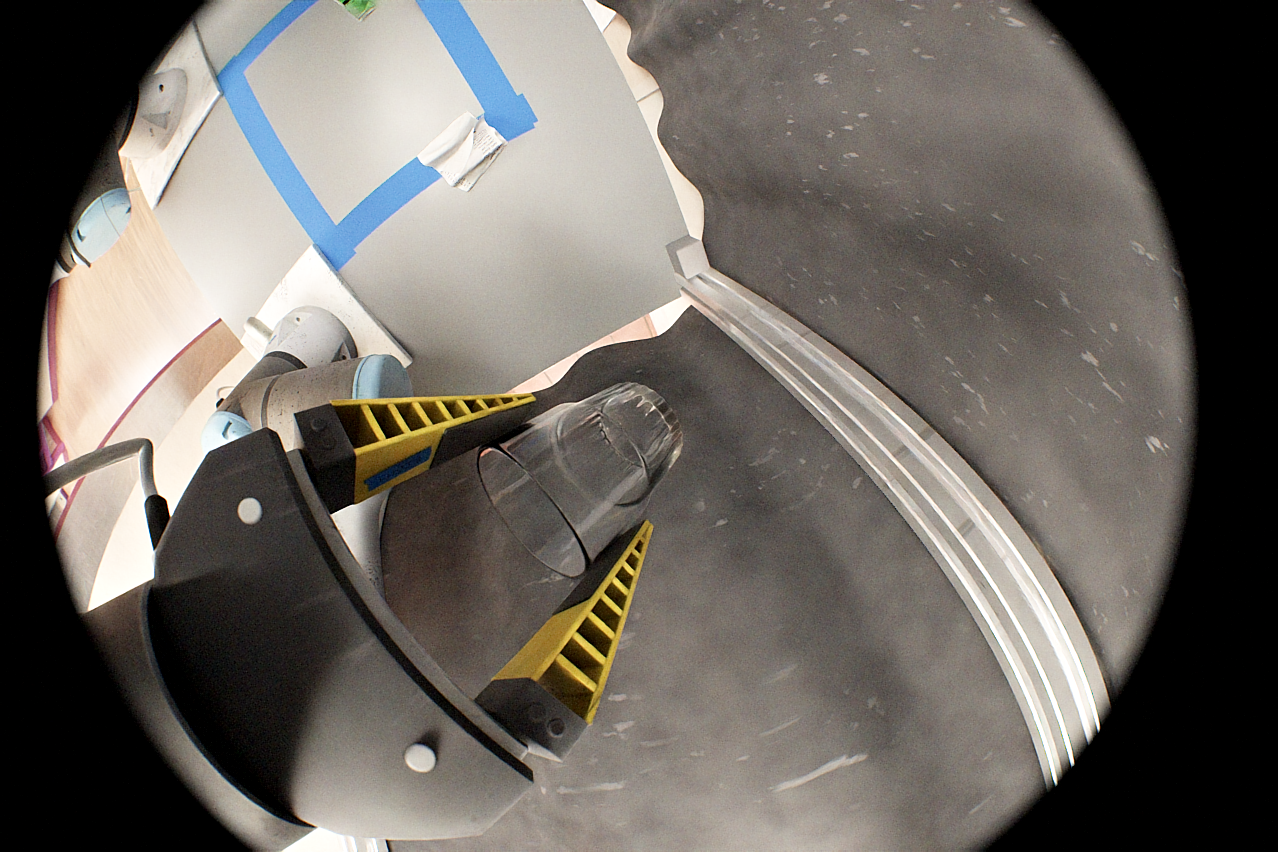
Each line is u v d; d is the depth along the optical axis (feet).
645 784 0.397
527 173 0.951
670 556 0.745
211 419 0.459
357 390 0.640
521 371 1.443
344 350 1.016
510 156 0.896
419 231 0.957
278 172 0.588
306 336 0.843
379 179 0.789
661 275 1.336
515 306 1.252
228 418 0.489
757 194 0.785
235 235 0.621
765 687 0.462
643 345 1.461
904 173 0.320
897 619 0.461
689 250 1.174
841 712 0.364
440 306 1.155
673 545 0.760
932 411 0.492
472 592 0.955
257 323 0.743
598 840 0.290
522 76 0.720
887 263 0.505
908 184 0.327
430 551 1.119
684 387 1.199
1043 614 0.167
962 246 0.298
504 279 1.171
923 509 0.440
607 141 0.943
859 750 0.286
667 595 0.689
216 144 0.345
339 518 0.557
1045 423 0.241
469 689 0.702
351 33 0.380
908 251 0.431
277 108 0.428
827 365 0.737
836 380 0.705
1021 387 0.284
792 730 0.376
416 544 1.154
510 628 0.782
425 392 1.360
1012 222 0.186
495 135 0.824
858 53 0.237
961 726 0.204
